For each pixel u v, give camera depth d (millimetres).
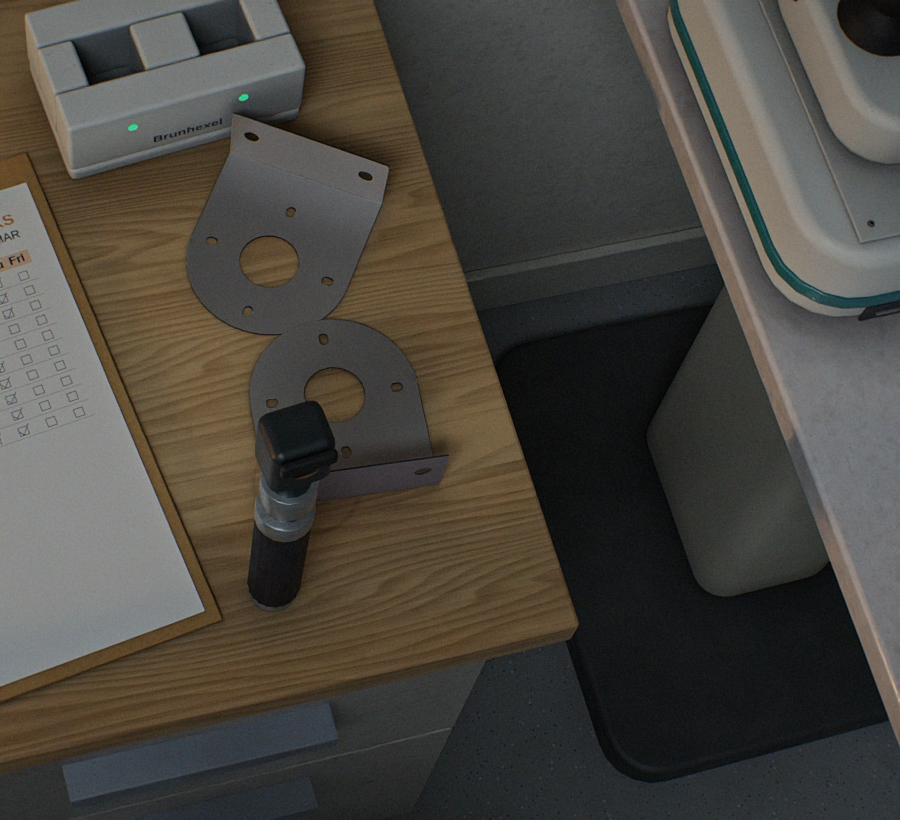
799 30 1175
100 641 1115
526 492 1193
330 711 1343
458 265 1250
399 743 1509
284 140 1230
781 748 1910
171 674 1118
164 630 1125
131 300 1210
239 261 1229
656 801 1890
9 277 1200
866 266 1151
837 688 1919
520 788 1878
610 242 2045
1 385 1170
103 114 1189
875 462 1188
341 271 1236
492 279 2017
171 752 1316
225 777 1455
